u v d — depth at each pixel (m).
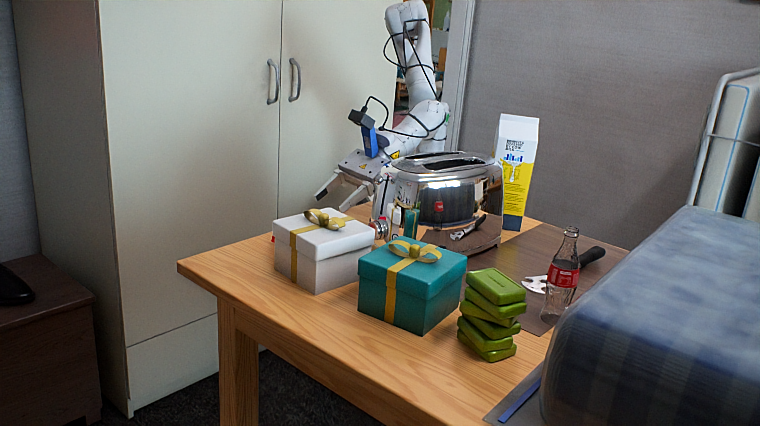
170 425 2.030
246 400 1.314
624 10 3.219
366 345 0.996
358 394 1.023
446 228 1.261
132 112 1.720
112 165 1.722
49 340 1.802
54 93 1.855
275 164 2.172
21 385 1.776
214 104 1.913
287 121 2.155
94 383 1.958
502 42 3.720
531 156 1.432
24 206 2.141
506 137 1.424
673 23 3.078
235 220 2.111
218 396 2.187
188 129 1.870
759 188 2.237
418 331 1.031
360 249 1.176
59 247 2.104
